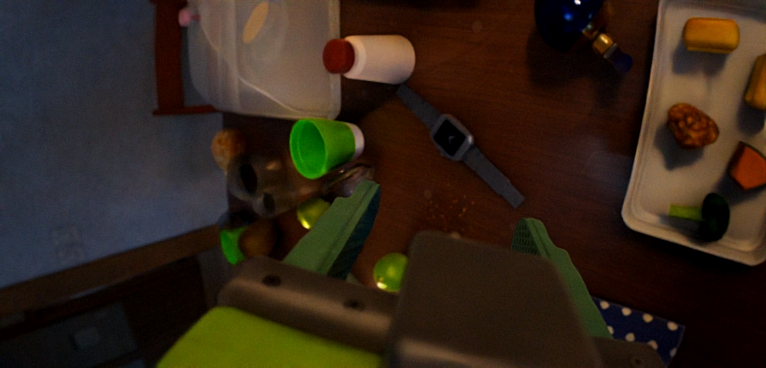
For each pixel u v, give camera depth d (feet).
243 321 0.217
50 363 8.635
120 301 10.392
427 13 1.304
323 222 0.443
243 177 2.262
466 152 1.292
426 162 1.456
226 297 0.238
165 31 3.332
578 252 1.093
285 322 0.231
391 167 1.593
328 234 0.417
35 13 3.141
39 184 3.709
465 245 0.226
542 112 1.094
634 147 0.919
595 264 1.058
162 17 3.236
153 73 4.569
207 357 0.183
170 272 11.654
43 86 3.479
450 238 0.232
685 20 0.740
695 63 0.749
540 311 0.169
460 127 1.271
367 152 1.677
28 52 3.219
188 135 5.251
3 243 3.426
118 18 3.966
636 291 0.972
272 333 0.213
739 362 0.744
